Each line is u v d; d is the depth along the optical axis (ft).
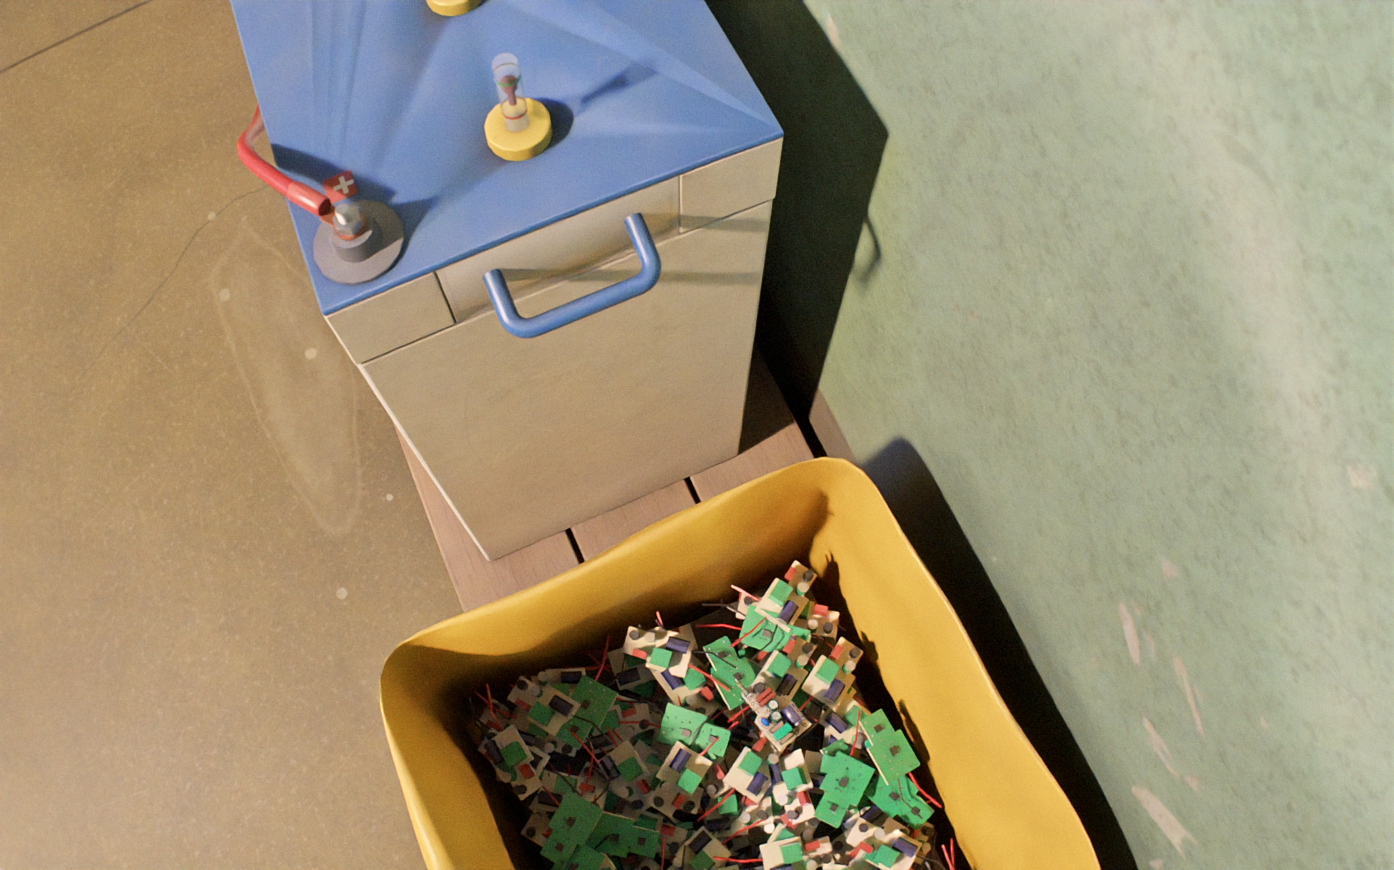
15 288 2.972
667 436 2.198
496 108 1.352
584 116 1.376
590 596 1.840
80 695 2.561
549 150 1.358
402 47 1.418
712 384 2.051
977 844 1.951
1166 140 0.960
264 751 2.531
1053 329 1.321
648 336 1.744
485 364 1.586
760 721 2.032
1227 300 0.969
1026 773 1.713
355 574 2.690
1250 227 0.895
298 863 2.439
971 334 1.558
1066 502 1.470
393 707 1.731
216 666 2.600
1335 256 0.804
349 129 1.370
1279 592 1.053
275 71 1.406
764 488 1.855
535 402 1.780
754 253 1.644
